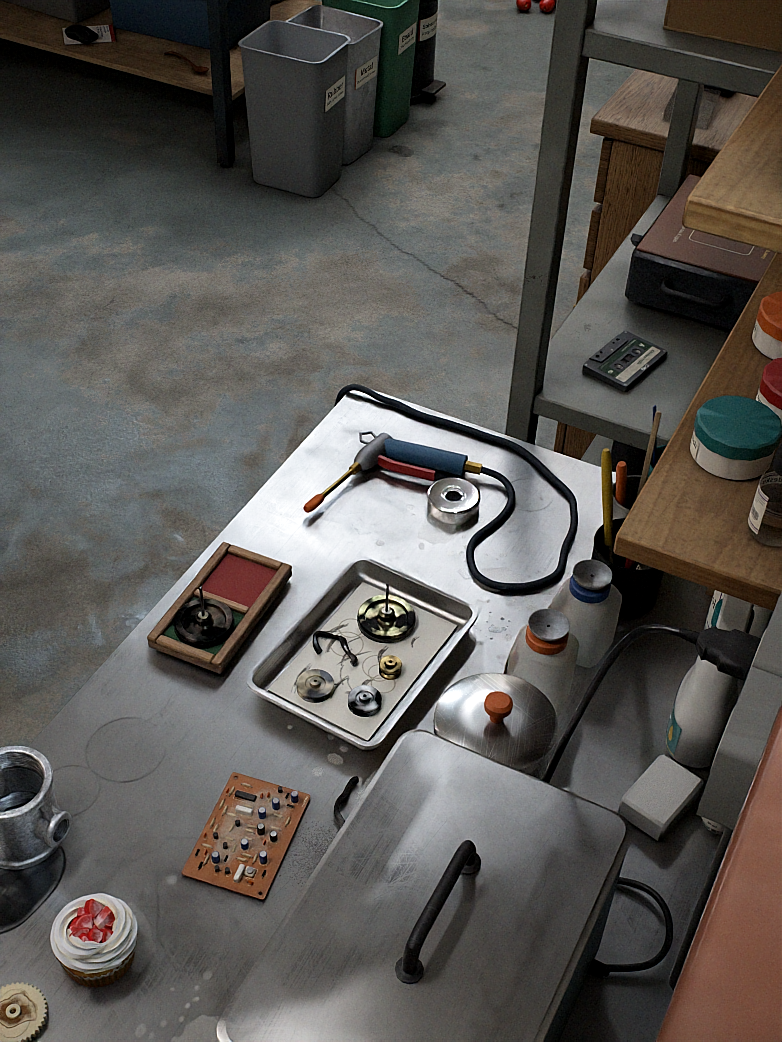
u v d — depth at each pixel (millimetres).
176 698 1220
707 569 875
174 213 3524
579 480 1469
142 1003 1000
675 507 917
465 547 1383
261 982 828
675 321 1693
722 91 2052
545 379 1591
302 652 1261
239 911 1060
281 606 1311
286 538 1384
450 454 1457
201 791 1144
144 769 1159
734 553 884
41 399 2909
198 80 3659
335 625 1289
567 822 922
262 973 832
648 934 1057
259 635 1281
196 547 2579
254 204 3574
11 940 1034
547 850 901
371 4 3613
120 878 1078
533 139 3914
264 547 1372
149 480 2721
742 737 737
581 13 1247
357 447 1499
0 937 1036
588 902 878
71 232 3434
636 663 1271
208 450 2799
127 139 3826
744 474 935
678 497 925
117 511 2648
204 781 1152
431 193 3652
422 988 823
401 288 3290
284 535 1387
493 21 4562
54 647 2375
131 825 1116
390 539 1388
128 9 3837
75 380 2964
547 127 1337
